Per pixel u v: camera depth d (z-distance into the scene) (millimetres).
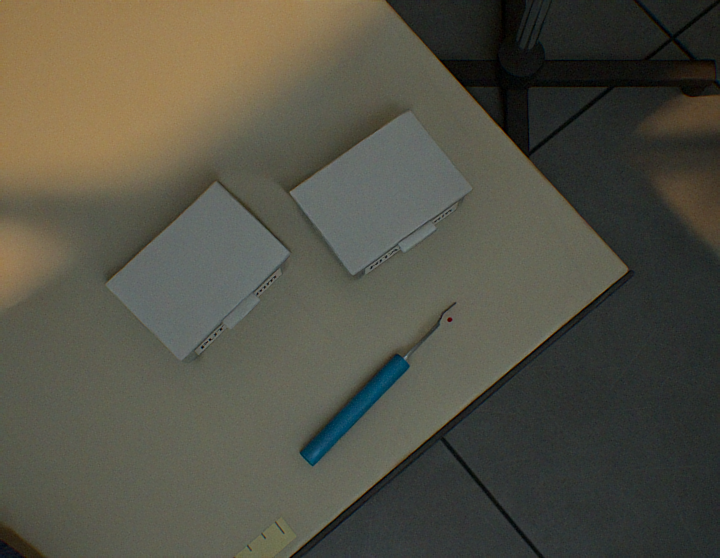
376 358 633
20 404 627
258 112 668
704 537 1349
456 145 663
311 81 673
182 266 612
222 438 622
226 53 677
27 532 610
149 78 673
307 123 667
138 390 628
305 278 644
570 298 641
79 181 658
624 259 1431
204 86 672
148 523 611
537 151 1466
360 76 674
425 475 1365
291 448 621
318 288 642
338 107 669
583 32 1506
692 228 1441
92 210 654
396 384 629
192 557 607
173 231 617
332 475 617
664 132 1472
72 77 673
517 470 1367
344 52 678
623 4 1515
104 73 674
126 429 623
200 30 681
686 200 1450
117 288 609
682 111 1479
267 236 616
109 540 609
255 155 662
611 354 1401
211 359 633
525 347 634
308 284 643
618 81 1434
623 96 1484
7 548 588
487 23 1509
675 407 1386
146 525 611
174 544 608
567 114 1478
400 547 1345
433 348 634
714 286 1422
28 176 659
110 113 668
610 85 1447
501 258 647
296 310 639
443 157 627
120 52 677
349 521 1352
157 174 659
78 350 634
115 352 634
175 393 628
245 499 614
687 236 1438
